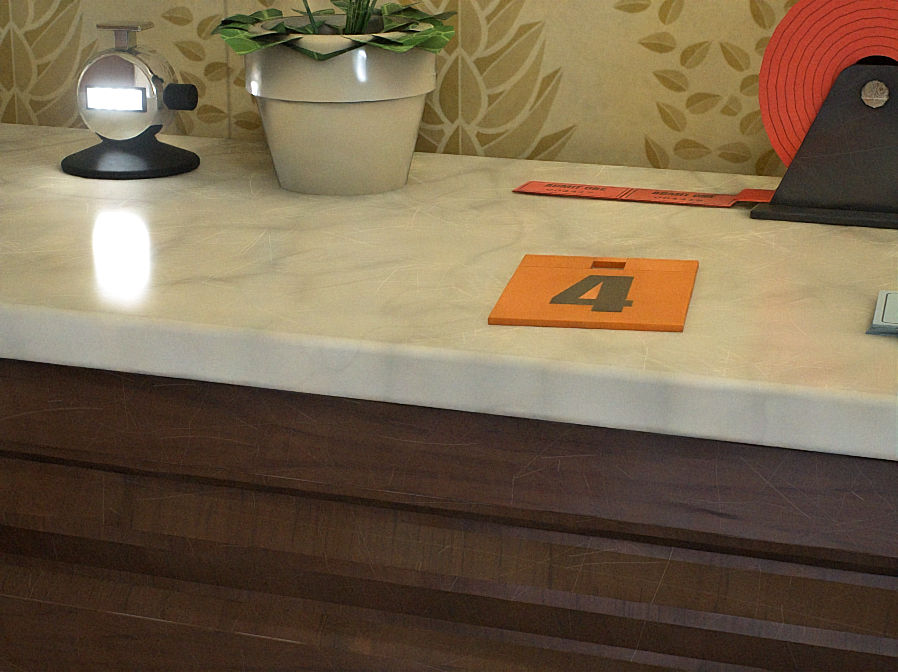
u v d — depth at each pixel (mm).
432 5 1085
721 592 742
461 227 927
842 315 782
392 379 749
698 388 707
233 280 837
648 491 738
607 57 1058
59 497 836
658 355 732
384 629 798
